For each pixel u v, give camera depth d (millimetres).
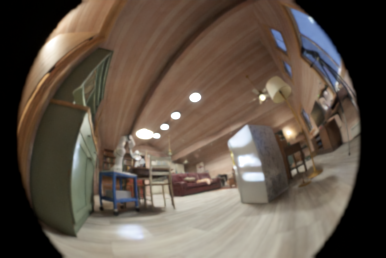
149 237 471
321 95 815
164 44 1568
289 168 1208
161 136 7739
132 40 1116
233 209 925
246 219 567
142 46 1361
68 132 374
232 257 209
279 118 4133
